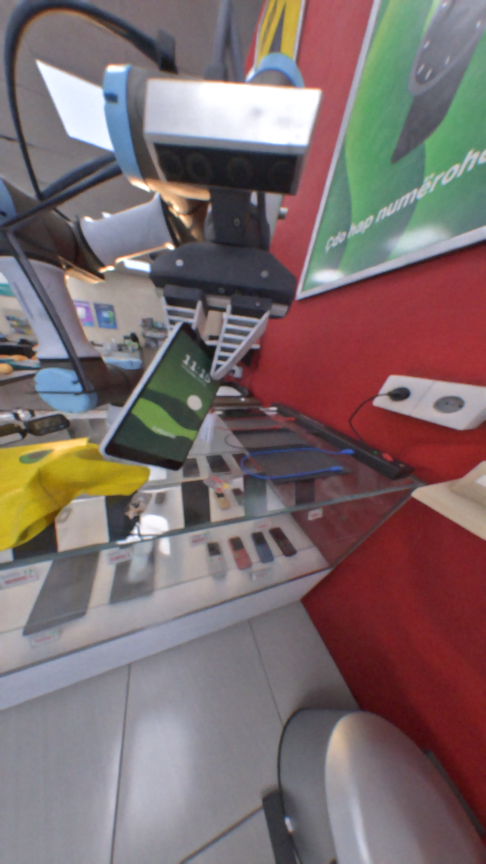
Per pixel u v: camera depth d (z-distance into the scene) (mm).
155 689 605
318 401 662
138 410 129
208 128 97
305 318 689
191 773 491
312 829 350
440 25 327
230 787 479
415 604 435
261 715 577
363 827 301
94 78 1345
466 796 379
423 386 360
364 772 342
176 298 164
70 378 278
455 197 327
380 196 432
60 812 439
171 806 454
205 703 589
